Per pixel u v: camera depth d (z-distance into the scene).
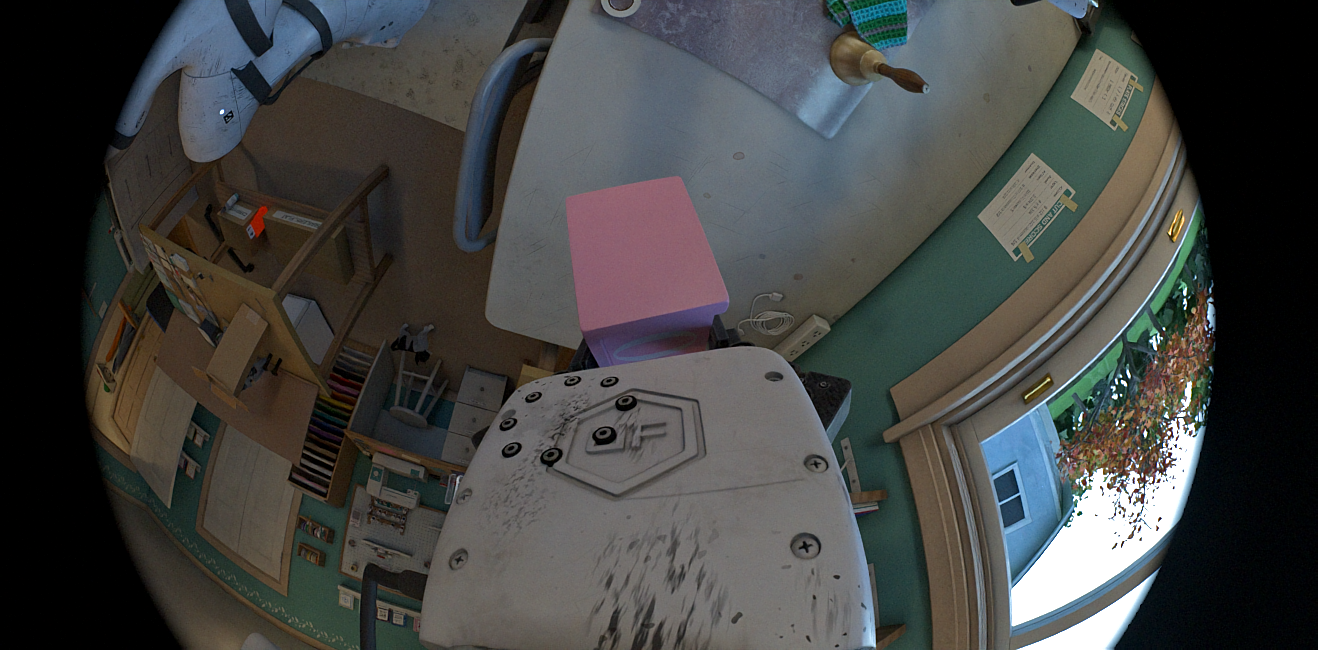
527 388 0.117
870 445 0.589
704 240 0.146
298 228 0.938
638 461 0.075
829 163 0.460
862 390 0.652
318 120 0.855
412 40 0.339
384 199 1.229
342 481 1.608
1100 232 0.182
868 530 0.514
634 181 0.502
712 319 0.155
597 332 0.133
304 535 1.299
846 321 0.746
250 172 0.894
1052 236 0.289
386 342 2.052
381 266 1.413
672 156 0.469
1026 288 0.334
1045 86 0.219
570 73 0.370
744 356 0.108
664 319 0.135
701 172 0.489
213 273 0.468
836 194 0.502
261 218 0.883
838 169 0.466
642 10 0.305
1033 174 0.316
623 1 0.295
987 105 0.311
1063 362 0.284
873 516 0.518
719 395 0.091
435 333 1.986
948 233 0.516
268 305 0.597
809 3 0.276
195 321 0.625
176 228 0.851
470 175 0.434
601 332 0.134
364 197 1.010
